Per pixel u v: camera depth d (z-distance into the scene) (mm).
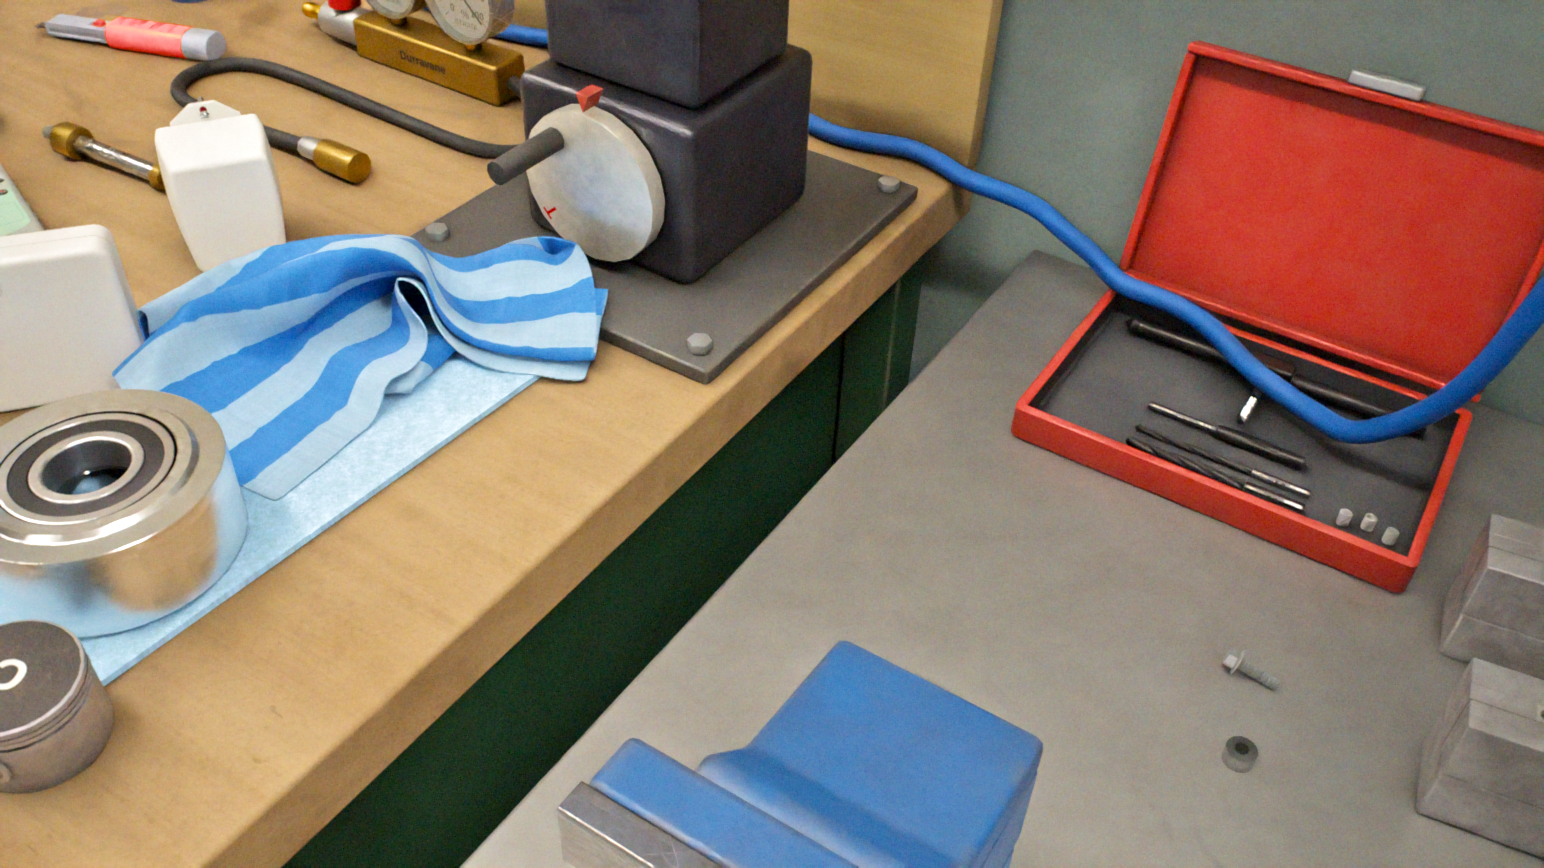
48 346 641
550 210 751
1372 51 735
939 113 869
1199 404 770
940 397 776
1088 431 722
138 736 514
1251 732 597
